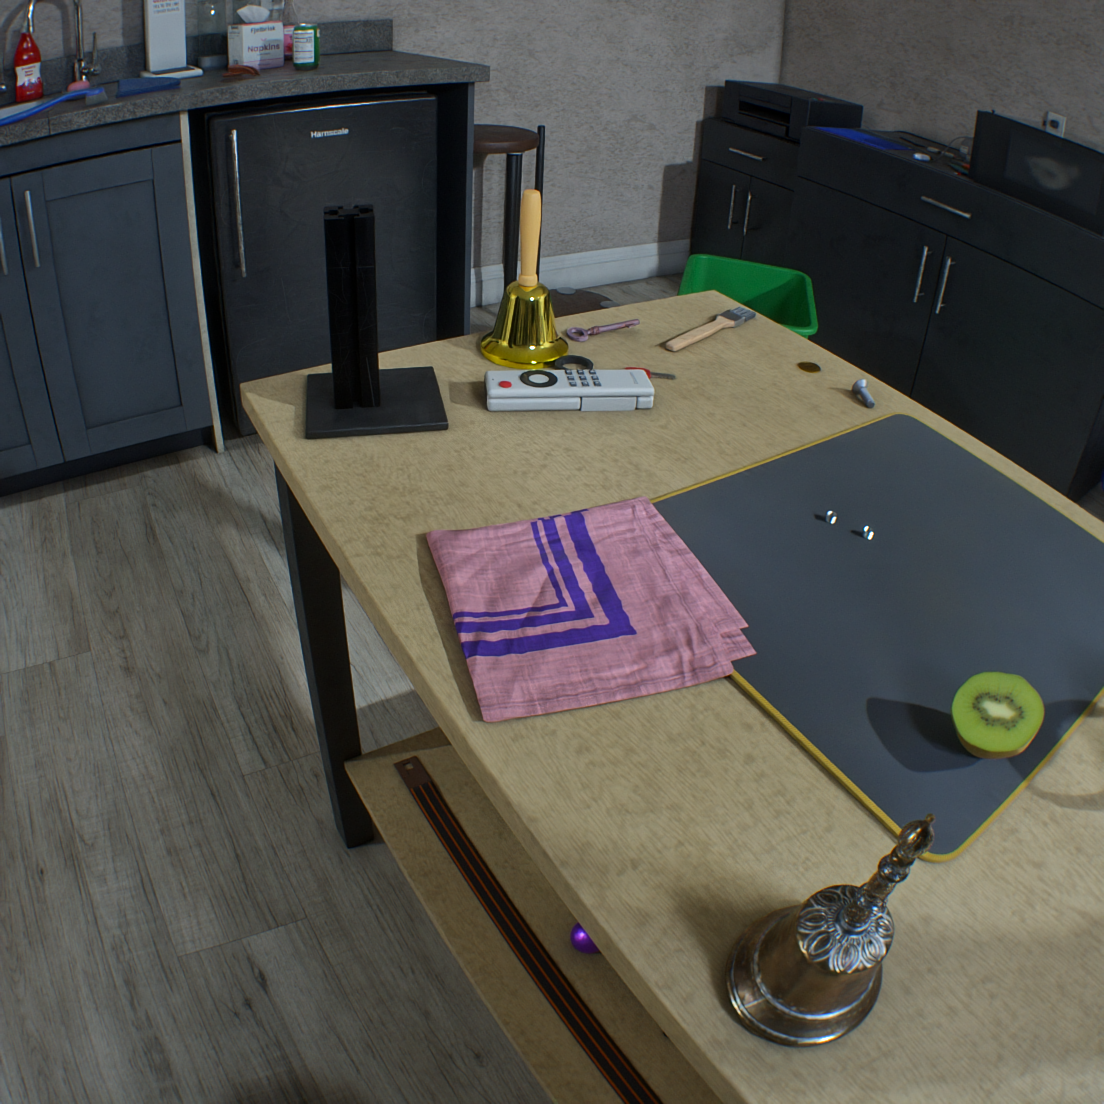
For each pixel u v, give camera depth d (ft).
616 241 10.134
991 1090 0.727
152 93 5.212
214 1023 2.784
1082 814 1.146
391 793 3.202
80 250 5.337
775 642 1.608
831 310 8.069
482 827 3.070
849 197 7.439
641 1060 2.172
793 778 1.321
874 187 7.123
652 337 2.918
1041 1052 0.755
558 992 2.425
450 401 2.474
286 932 3.250
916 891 1.083
